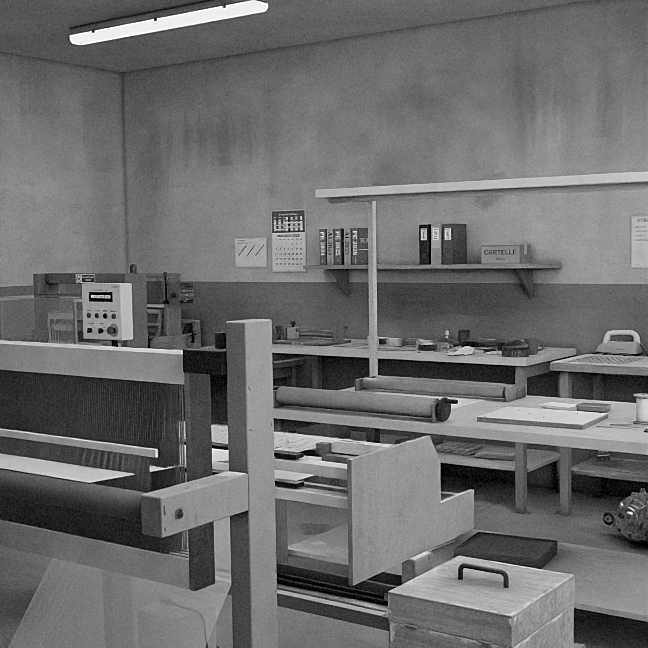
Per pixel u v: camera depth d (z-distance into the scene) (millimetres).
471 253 6993
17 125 7886
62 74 8217
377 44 7299
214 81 8159
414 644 2254
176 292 7984
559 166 6601
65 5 6324
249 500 1982
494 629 2142
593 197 6489
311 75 7634
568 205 6585
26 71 7937
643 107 6274
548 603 2263
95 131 8509
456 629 2193
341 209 7563
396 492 2395
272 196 7911
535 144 6683
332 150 7573
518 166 6759
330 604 2781
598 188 4106
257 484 1999
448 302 7117
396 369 7388
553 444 3815
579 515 6087
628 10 6285
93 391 2234
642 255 6333
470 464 6396
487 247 6679
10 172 7848
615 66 6354
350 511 2253
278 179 7868
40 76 8045
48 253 8160
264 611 2028
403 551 2428
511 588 2290
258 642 2015
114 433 2205
